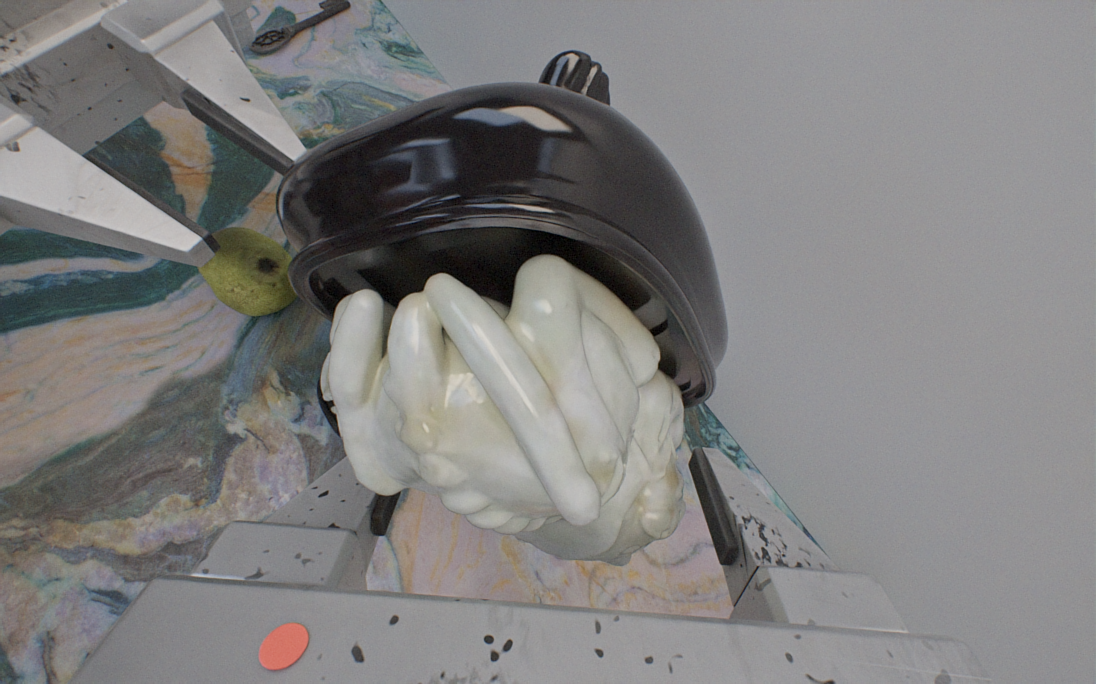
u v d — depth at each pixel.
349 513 0.080
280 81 0.496
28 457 0.324
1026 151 0.151
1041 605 0.224
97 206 0.084
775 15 0.195
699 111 0.252
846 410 0.267
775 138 0.222
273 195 0.435
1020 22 0.139
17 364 0.349
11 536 0.304
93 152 0.434
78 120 0.104
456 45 0.457
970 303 0.187
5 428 0.330
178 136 0.452
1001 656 0.260
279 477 0.336
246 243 0.329
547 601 0.321
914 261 0.197
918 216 0.187
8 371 0.346
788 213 0.236
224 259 0.324
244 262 0.324
